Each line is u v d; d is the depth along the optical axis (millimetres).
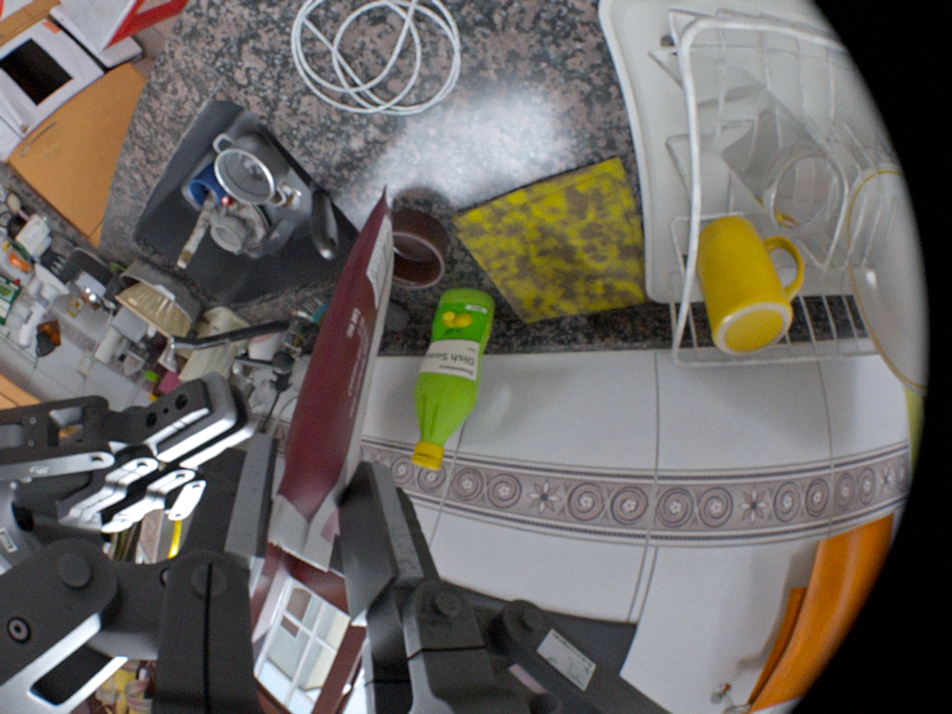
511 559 294
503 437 385
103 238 665
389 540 58
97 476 93
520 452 361
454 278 421
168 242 707
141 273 659
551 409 365
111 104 766
